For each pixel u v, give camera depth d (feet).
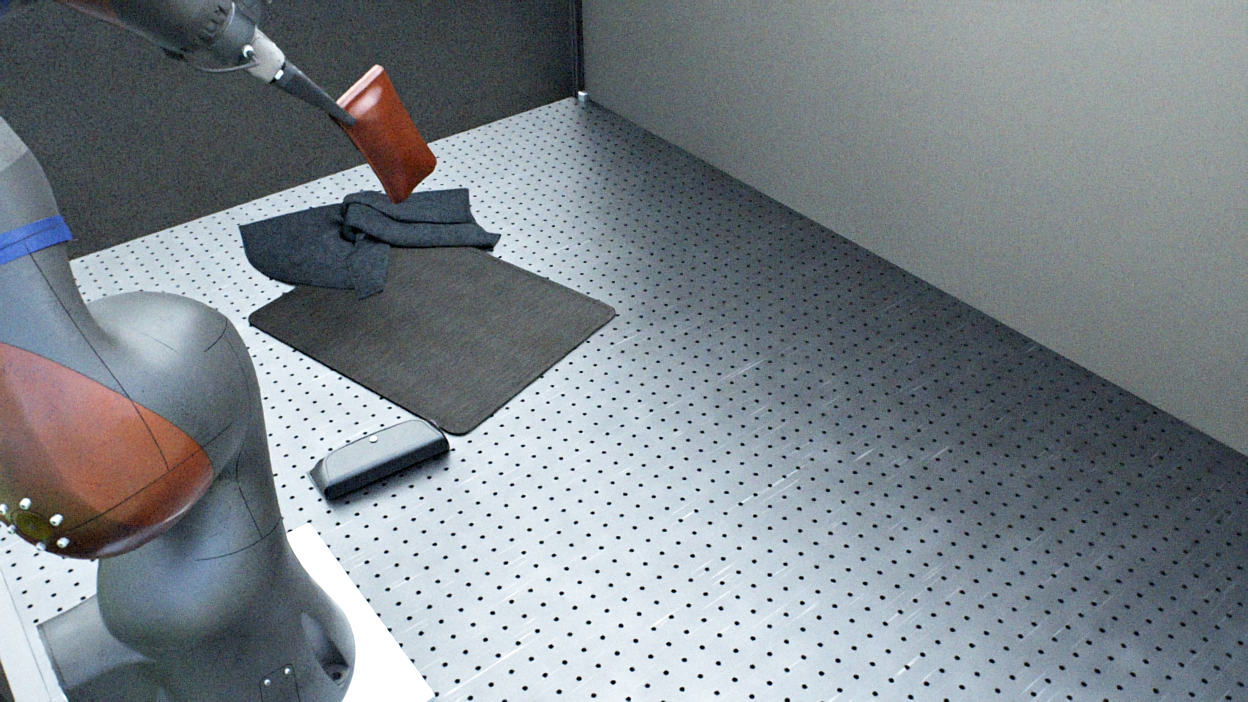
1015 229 4.809
